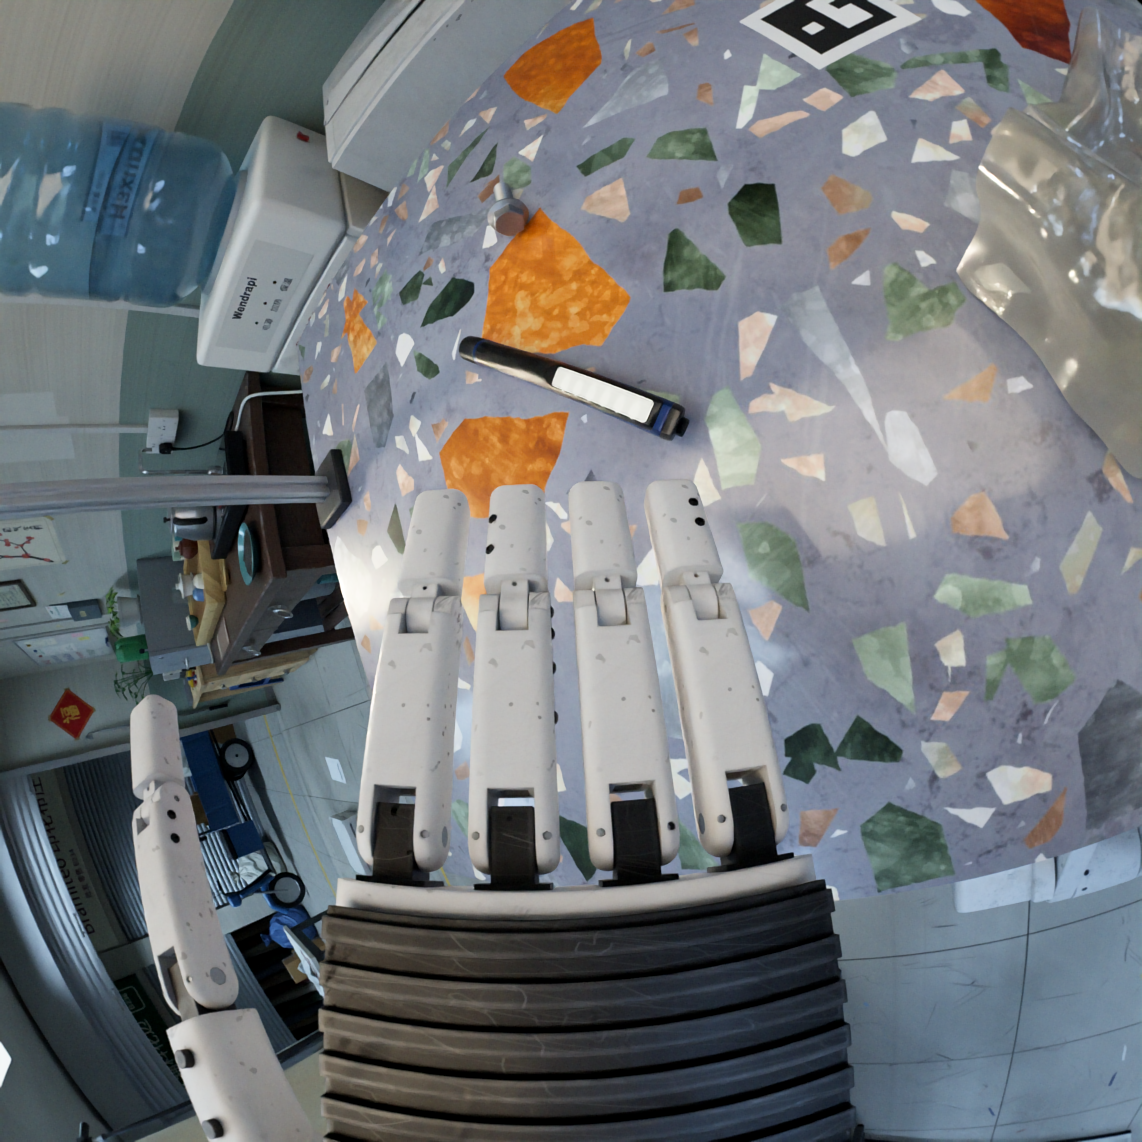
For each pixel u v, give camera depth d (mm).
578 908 51
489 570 95
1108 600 92
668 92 164
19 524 821
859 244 134
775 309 162
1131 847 242
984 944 586
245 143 420
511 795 76
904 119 102
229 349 519
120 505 245
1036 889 317
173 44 198
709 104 154
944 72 80
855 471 154
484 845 62
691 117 162
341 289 388
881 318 136
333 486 387
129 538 1282
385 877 59
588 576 96
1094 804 91
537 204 229
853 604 160
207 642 1503
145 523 1264
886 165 116
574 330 225
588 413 227
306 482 377
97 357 609
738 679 78
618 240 201
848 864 162
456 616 92
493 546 98
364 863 2301
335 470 384
